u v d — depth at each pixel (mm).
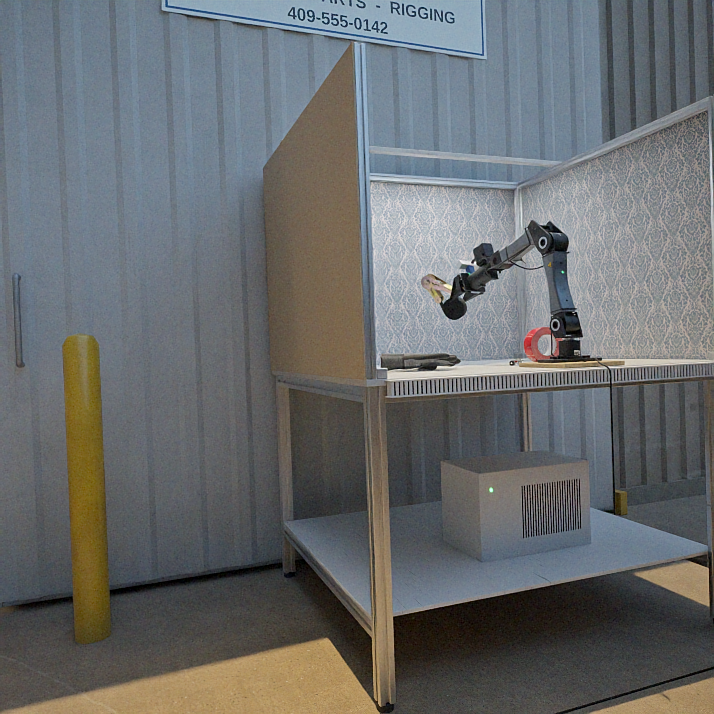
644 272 2267
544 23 3081
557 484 2063
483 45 2952
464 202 2865
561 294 1900
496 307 2925
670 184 2144
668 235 2160
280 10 2602
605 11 3387
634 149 2288
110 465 2385
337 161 1660
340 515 2584
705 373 1885
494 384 1633
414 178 2752
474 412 2956
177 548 2473
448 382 1586
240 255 2549
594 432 3204
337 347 1722
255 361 2583
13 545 2268
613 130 3388
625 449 3412
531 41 3068
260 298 2590
